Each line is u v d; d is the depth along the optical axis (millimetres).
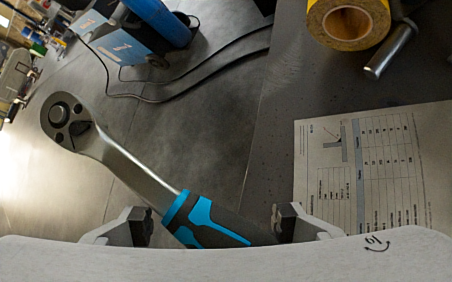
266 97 459
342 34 367
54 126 121
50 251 71
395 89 319
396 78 322
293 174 376
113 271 66
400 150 290
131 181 123
